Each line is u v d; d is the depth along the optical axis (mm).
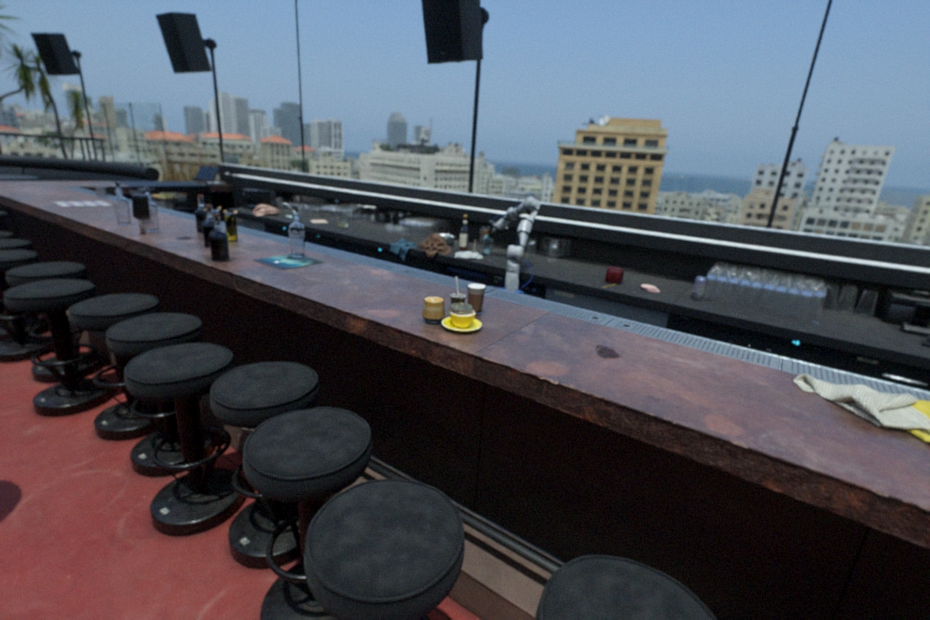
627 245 3822
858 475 1031
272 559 1608
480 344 1598
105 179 7715
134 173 7432
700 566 1529
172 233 3058
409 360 2093
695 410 1257
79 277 3241
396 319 1781
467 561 1847
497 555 1884
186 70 6369
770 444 1124
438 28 3991
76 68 9084
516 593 1727
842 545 1287
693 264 3606
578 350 1603
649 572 1130
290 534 2053
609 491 1659
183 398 1906
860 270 2853
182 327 2367
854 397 1294
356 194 5156
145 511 2225
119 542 2051
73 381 3029
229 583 1892
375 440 2359
